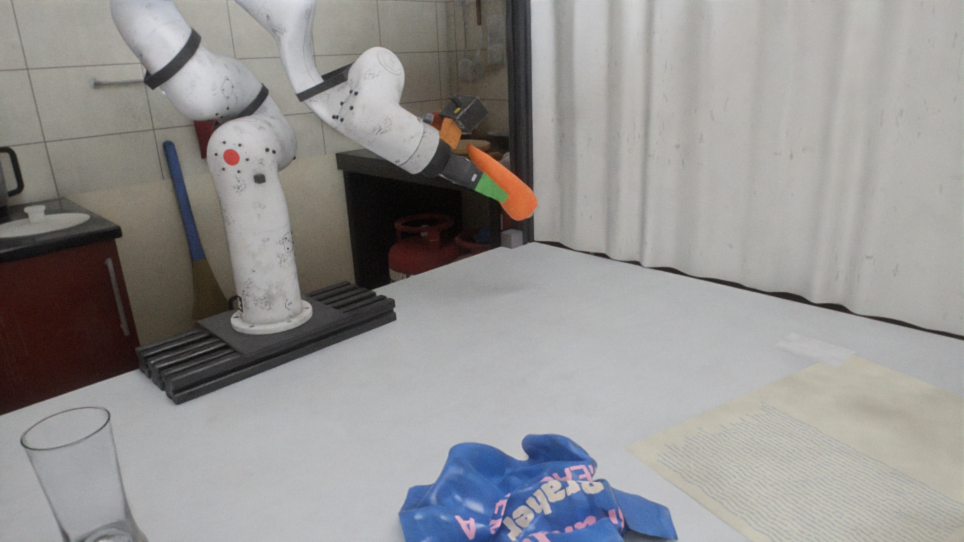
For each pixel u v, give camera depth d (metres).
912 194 0.957
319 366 0.936
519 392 0.844
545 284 1.235
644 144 1.263
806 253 1.105
